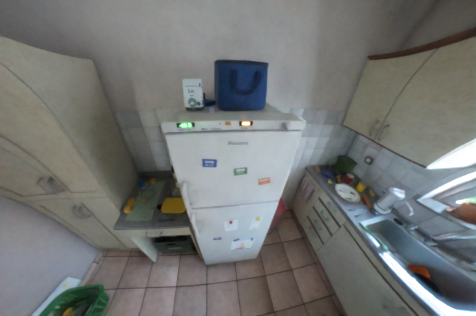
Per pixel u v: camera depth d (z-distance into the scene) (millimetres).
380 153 1178
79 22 657
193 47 831
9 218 795
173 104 1031
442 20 809
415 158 734
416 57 707
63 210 931
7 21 650
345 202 1154
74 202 887
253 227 1002
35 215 885
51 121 557
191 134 521
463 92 598
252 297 1207
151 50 799
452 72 619
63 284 1013
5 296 811
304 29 826
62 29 666
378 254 768
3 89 481
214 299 1187
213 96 1040
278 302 1166
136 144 1171
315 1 733
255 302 1172
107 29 688
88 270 1217
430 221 854
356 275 932
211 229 942
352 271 970
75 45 706
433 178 831
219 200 766
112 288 1174
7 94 490
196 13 718
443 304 606
